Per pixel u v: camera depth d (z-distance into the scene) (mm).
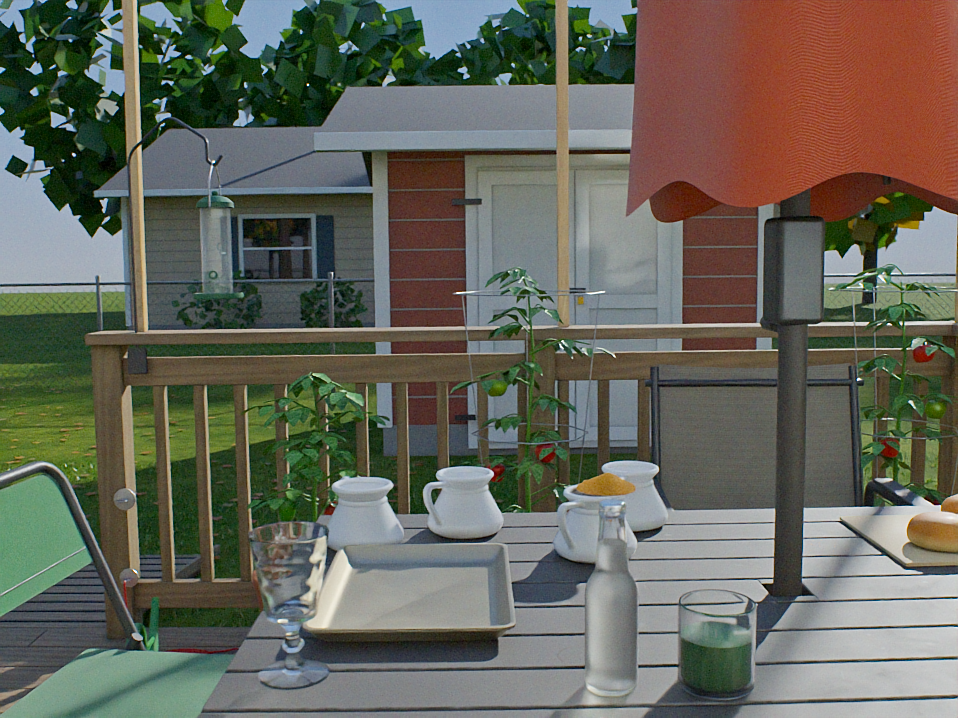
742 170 1056
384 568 1408
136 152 2889
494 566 1406
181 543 4541
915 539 1443
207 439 2994
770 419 2378
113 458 2952
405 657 1089
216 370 2955
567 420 2981
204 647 2938
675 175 1148
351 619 1205
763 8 1055
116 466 2954
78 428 7800
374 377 2962
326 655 1096
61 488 1808
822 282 1229
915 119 1029
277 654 1099
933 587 1292
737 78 1069
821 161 1041
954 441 2972
